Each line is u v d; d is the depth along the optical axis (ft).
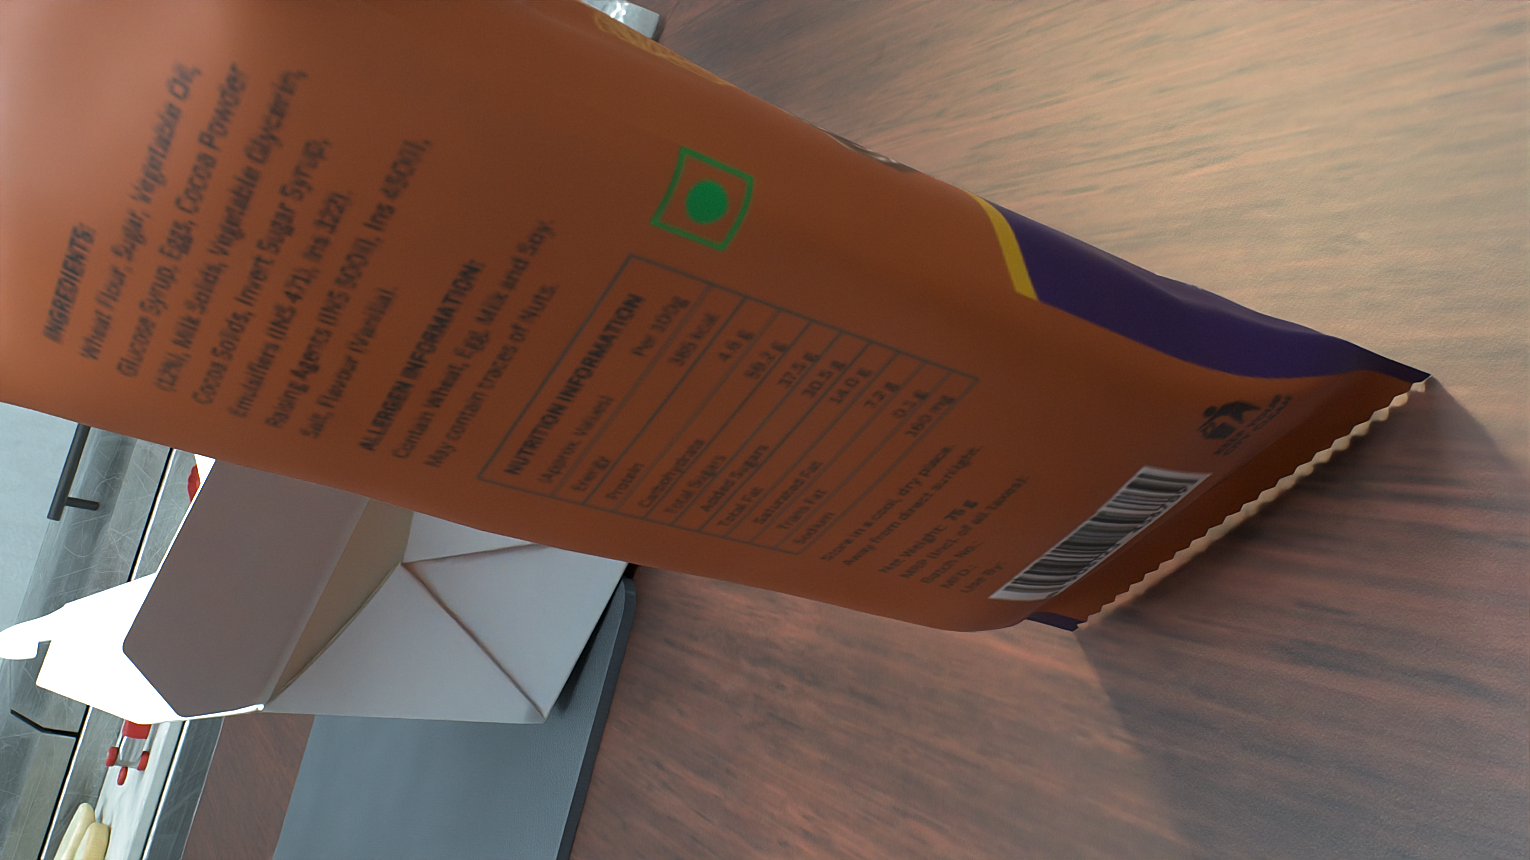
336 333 0.417
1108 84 0.874
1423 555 0.584
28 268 0.403
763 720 1.013
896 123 1.104
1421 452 0.600
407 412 0.450
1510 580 0.548
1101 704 0.722
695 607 1.163
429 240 0.393
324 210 0.380
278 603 1.094
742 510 0.524
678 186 0.397
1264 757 0.624
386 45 0.351
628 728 1.207
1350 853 0.574
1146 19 0.859
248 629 1.077
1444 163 0.634
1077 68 0.909
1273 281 0.704
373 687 1.177
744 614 1.085
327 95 0.354
